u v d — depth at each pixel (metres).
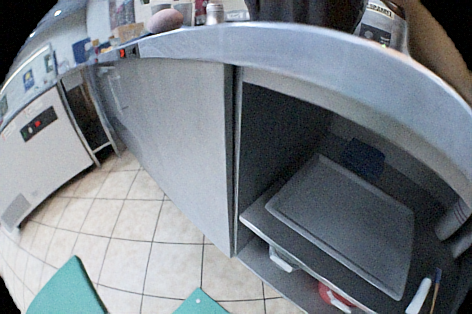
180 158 0.435
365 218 0.428
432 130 0.058
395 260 0.328
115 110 0.855
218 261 0.814
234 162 0.308
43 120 0.655
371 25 0.250
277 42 0.098
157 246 0.847
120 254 0.788
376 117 0.115
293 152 0.517
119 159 1.344
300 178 0.520
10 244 0.540
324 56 0.084
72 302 0.082
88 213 0.944
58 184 0.951
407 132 0.099
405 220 0.414
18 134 0.498
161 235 0.895
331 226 0.415
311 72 0.097
